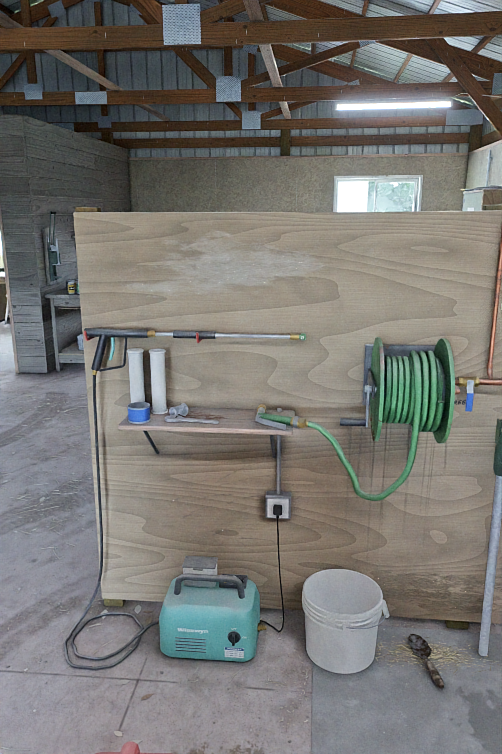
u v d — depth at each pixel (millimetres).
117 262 2372
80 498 3847
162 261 2353
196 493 2591
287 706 2238
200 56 9197
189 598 2452
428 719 2180
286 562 2631
